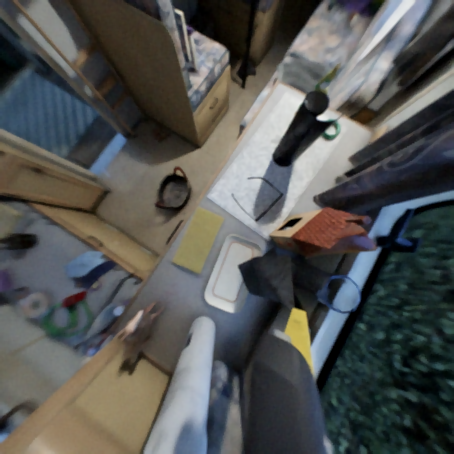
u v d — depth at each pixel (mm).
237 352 355
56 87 1332
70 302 620
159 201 1073
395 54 435
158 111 1117
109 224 1181
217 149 1269
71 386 257
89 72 861
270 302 368
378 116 471
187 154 1263
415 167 173
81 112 1304
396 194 215
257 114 429
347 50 832
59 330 652
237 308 355
